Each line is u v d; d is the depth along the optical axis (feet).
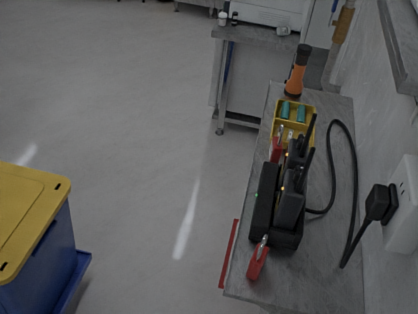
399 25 1.311
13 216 4.026
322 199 2.454
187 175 7.392
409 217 1.435
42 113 8.285
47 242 4.281
